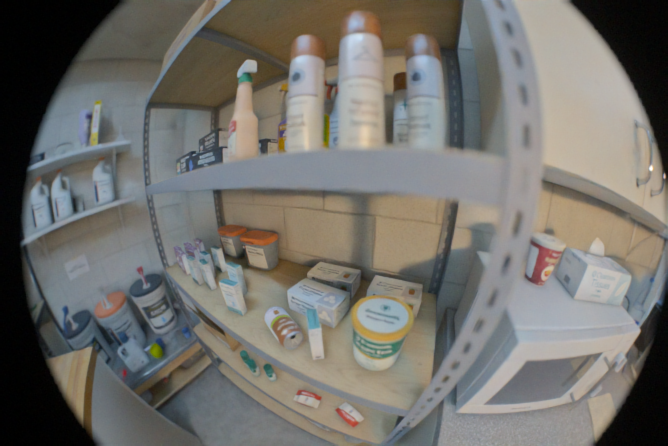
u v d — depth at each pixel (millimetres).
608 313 110
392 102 497
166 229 1070
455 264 576
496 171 118
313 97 254
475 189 131
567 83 92
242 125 313
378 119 217
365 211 653
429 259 610
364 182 168
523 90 95
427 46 191
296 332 401
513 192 114
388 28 313
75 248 349
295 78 238
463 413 251
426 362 367
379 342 312
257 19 240
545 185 366
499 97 247
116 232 669
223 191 953
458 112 424
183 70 344
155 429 230
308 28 318
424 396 224
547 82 117
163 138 880
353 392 307
